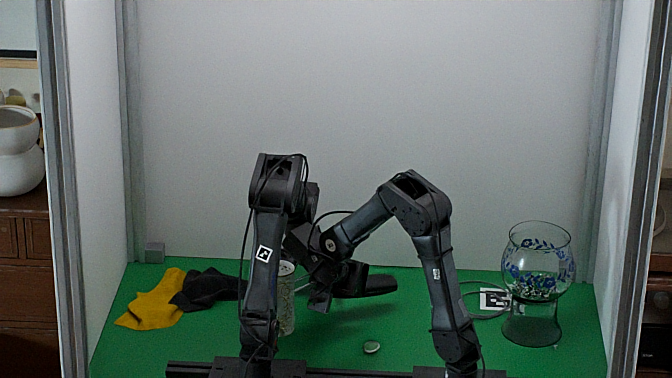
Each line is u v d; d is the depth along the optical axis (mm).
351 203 3419
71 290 2801
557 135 3311
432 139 3335
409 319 3277
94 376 3062
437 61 3252
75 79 2859
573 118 3291
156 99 3336
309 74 3285
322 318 3275
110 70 3185
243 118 3343
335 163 3377
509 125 3308
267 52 3269
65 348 2848
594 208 3341
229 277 3401
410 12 3207
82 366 2864
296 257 3066
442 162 3359
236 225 3464
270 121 3342
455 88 3277
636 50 2911
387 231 3445
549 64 3238
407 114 3312
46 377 3838
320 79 3289
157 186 3433
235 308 3307
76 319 2818
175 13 3243
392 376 3011
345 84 3290
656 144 2582
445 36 3225
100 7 3057
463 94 3282
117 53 3251
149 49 3284
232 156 3386
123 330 3220
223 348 3163
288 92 3308
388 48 3246
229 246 3490
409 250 3464
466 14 3200
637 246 2682
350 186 3400
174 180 3423
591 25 3193
